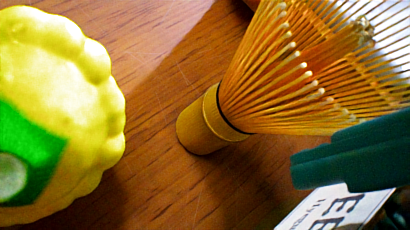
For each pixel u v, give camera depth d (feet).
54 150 0.432
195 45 0.788
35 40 0.442
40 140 0.420
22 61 0.428
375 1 0.937
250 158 0.770
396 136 0.330
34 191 0.436
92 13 0.713
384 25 0.926
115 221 0.632
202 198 0.705
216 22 0.825
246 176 0.755
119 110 0.511
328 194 0.570
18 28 0.437
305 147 0.834
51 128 0.426
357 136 0.364
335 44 0.483
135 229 0.641
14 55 0.428
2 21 0.439
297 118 0.441
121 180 0.653
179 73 0.755
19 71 0.423
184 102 0.742
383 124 0.341
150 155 0.686
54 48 0.450
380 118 0.347
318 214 0.526
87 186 0.515
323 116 0.555
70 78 0.454
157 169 0.685
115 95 0.505
